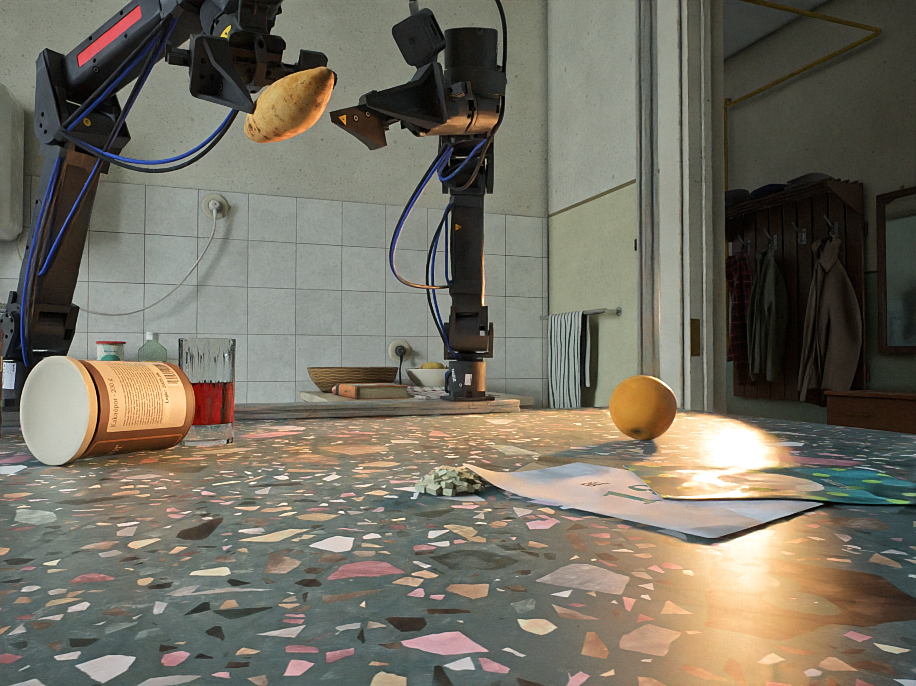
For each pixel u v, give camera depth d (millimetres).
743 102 4175
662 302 1870
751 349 3805
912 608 239
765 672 190
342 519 370
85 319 1976
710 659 198
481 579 270
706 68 1808
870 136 3374
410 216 2330
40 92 831
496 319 2435
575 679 186
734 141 4243
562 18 2435
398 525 357
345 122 713
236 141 2140
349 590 257
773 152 3951
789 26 3850
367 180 2285
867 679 186
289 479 492
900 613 234
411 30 732
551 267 2496
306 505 405
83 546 317
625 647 206
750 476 492
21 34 1940
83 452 548
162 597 249
